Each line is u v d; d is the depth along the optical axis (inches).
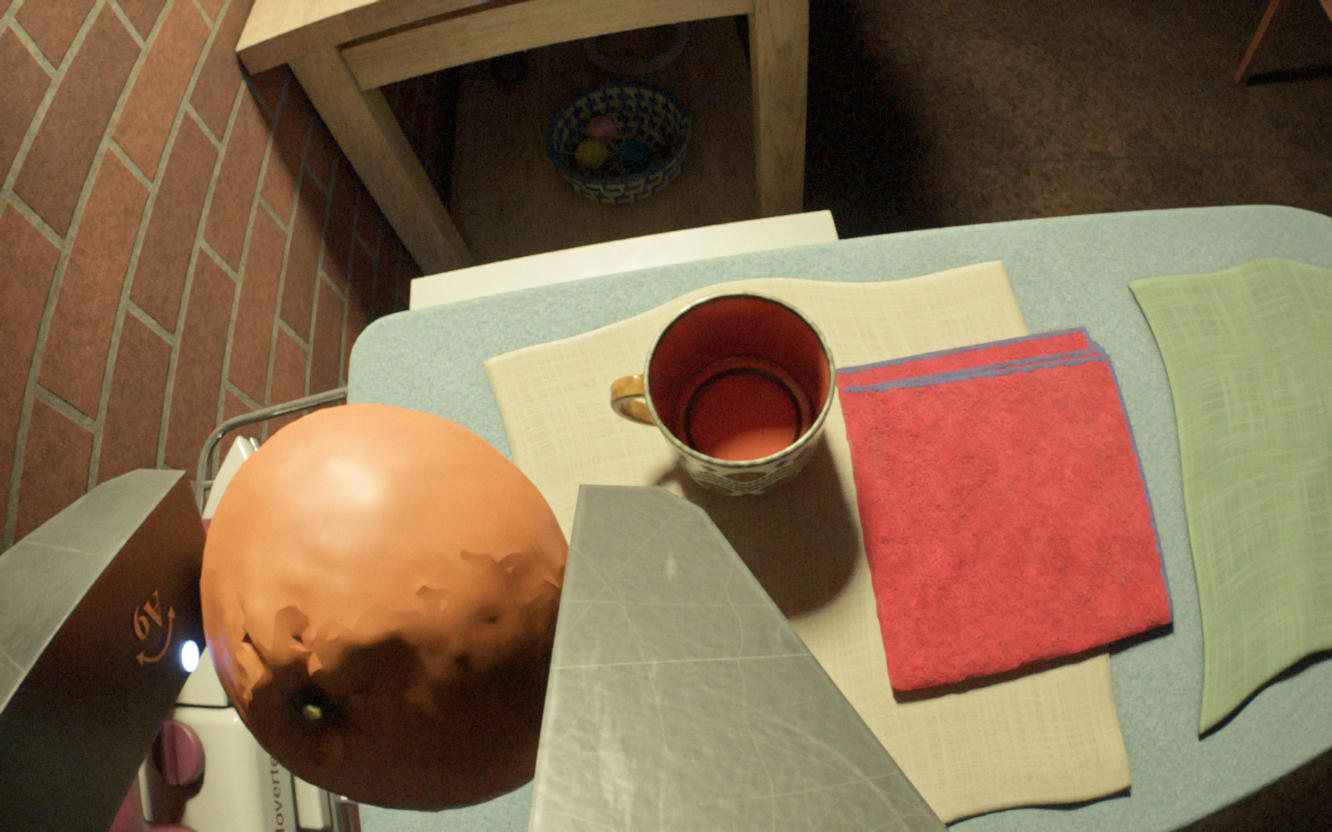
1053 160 58.92
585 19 30.84
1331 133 57.76
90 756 2.61
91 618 2.85
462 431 4.10
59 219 15.90
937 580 14.10
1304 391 14.52
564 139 51.01
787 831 2.09
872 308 16.81
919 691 13.62
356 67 31.04
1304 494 13.54
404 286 44.07
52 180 15.50
